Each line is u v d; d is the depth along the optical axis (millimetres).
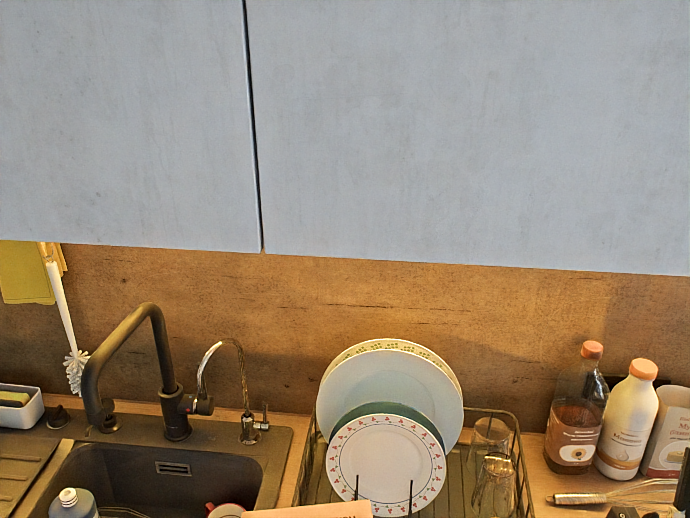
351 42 646
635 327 1115
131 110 711
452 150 690
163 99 700
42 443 1252
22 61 698
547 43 624
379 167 710
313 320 1191
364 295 1149
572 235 723
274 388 1289
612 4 600
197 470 1243
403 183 716
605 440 1142
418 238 749
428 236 746
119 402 1355
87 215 788
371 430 1023
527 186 700
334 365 1105
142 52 677
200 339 1248
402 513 1053
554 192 700
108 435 1257
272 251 782
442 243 748
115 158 744
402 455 1034
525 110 659
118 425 1274
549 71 637
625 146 665
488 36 627
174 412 1209
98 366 935
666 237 711
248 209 757
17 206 794
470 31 627
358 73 660
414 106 671
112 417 1288
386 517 1090
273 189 739
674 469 1150
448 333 1169
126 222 787
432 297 1134
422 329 1172
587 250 730
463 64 643
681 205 690
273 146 712
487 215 723
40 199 785
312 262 1128
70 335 1203
